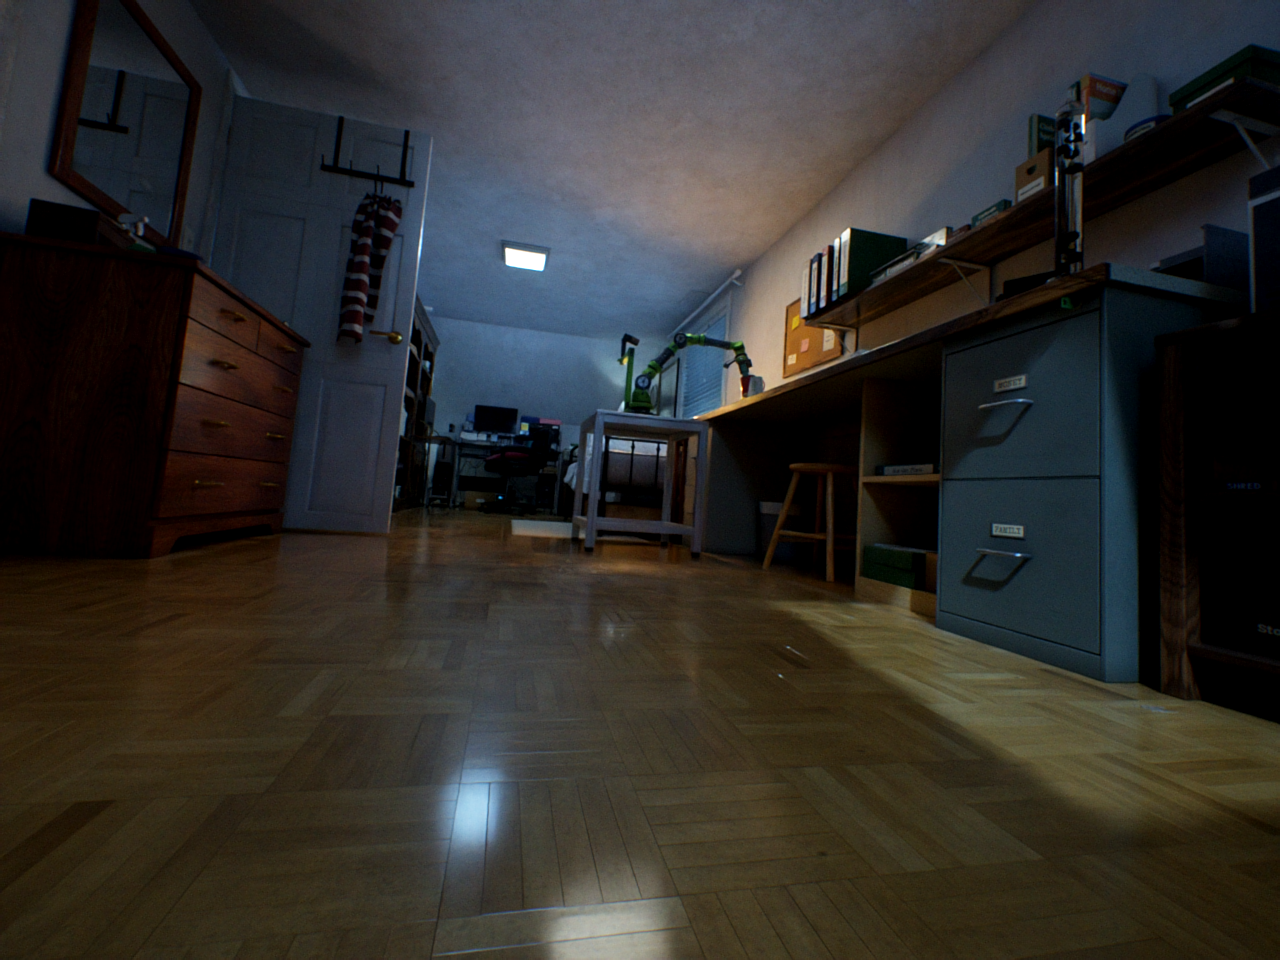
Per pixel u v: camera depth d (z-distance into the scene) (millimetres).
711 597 1486
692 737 593
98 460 1447
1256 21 1283
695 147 2779
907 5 1926
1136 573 953
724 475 2865
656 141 2754
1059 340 1057
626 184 3151
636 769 514
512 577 1581
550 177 3135
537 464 5540
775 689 769
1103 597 938
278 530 2271
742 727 629
